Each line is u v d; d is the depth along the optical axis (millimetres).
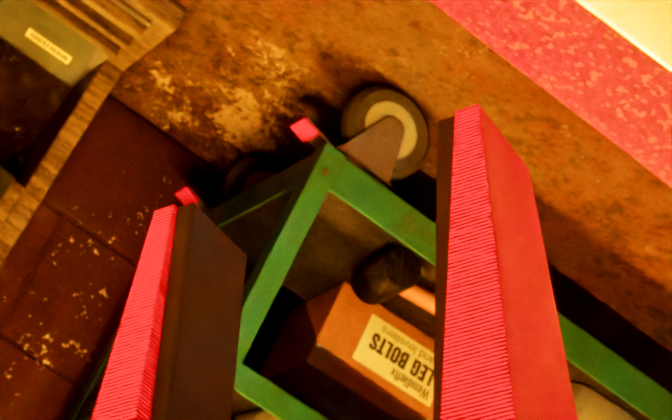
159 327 161
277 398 2044
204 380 161
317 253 2355
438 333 143
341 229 2273
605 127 541
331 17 2227
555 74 529
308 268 2403
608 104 530
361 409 2387
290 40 2308
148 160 2623
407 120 2286
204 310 165
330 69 2327
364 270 2263
